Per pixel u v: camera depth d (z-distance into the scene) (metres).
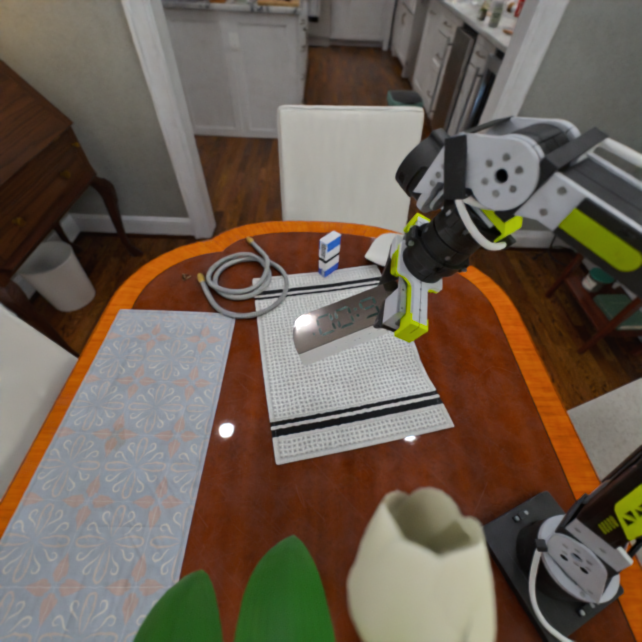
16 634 0.428
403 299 0.376
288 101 2.875
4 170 1.141
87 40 1.379
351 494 0.548
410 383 0.679
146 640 0.213
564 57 1.417
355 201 1.189
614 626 0.457
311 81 4.180
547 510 0.530
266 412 0.631
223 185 2.550
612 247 0.226
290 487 0.551
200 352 0.708
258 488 0.548
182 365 0.686
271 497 0.540
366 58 4.944
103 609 0.446
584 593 0.413
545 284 1.993
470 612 0.126
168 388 0.653
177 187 1.887
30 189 1.253
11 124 1.215
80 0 1.285
